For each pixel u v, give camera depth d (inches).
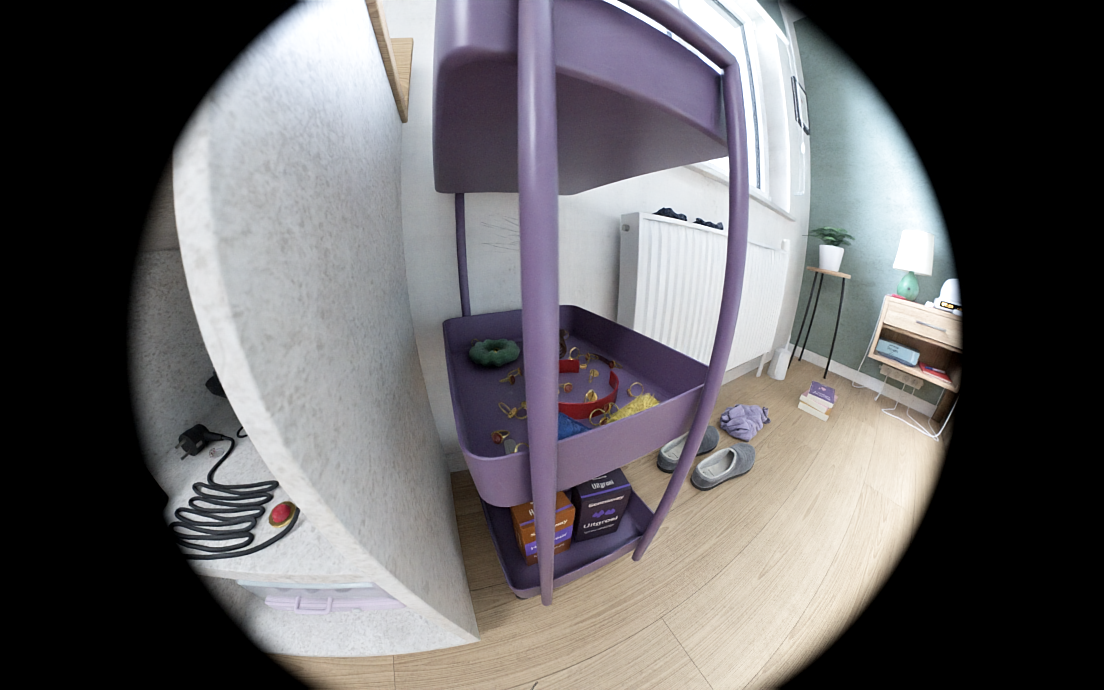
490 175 12.18
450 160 9.12
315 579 3.98
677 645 8.69
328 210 4.67
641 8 2.97
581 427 9.24
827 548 10.74
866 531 9.94
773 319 35.02
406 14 9.31
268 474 6.62
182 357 7.19
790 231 37.02
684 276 23.03
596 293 24.59
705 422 8.77
